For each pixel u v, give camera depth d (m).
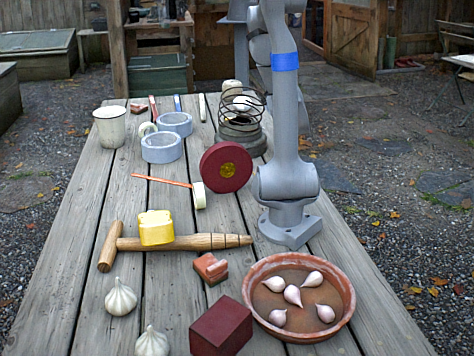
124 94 2.697
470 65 2.956
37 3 5.367
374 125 3.115
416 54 4.908
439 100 3.540
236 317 0.512
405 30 4.828
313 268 0.638
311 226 0.725
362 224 1.954
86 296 0.617
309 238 0.727
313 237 0.733
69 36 5.078
